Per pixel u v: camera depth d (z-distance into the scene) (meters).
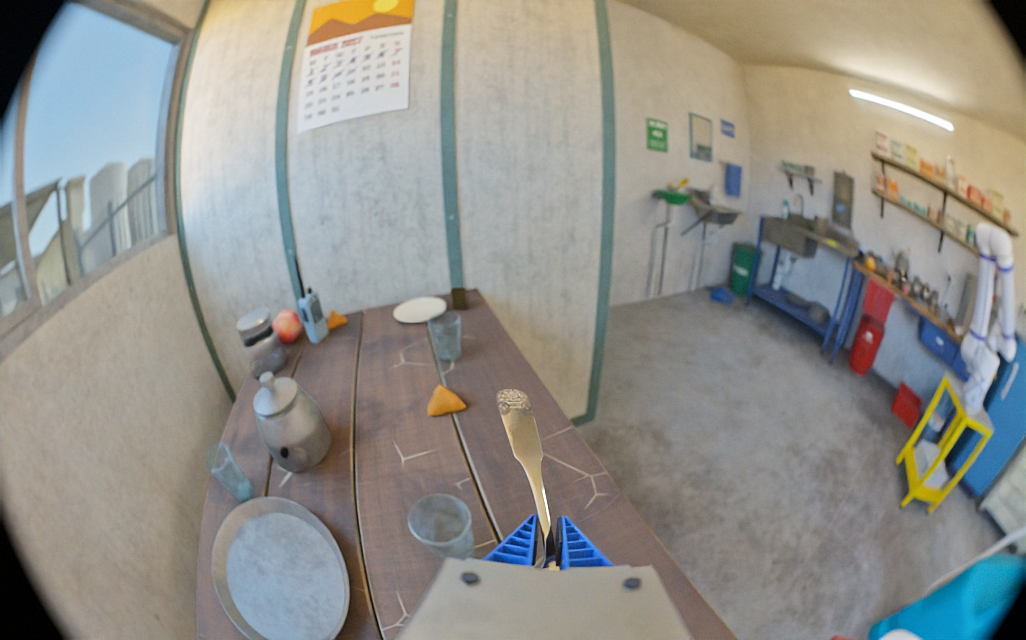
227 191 0.543
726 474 1.094
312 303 0.662
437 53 0.630
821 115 1.365
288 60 0.440
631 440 1.355
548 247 1.025
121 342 0.202
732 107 2.122
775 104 1.825
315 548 0.254
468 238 0.920
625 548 0.293
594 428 1.439
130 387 0.218
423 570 0.267
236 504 0.263
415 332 0.741
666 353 1.948
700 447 1.260
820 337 1.980
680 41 1.666
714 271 2.877
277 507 0.284
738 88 2.040
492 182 0.872
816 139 1.563
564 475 0.401
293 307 0.790
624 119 1.893
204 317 0.638
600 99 0.852
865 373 1.402
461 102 0.731
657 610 0.057
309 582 0.205
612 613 0.059
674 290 2.750
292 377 0.581
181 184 0.420
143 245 0.303
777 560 0.629
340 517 0.312
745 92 2.085
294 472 0.360
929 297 0.727
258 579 0.169
